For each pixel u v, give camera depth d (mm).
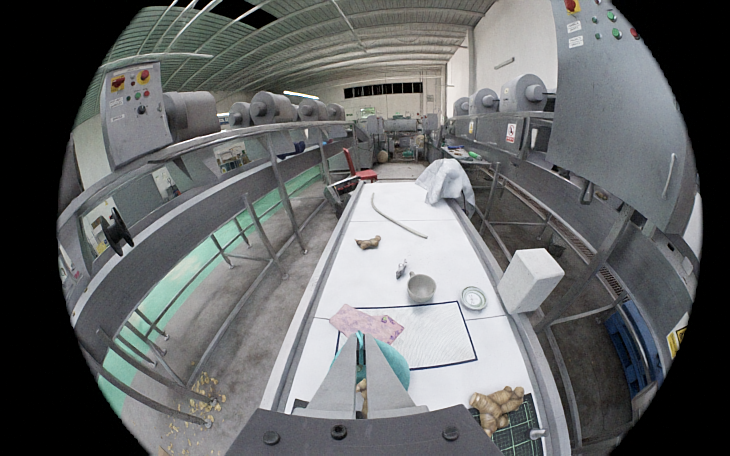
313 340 436
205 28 1964
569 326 830
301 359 385
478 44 4505
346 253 765
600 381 381
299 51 5961
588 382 436
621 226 296
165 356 666
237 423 493
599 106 198
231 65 5041
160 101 316
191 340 883
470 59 5350
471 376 321
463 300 503
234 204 1010
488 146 1516
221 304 1252
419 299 488
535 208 2442
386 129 9373
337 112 2983
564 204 690
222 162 7164
